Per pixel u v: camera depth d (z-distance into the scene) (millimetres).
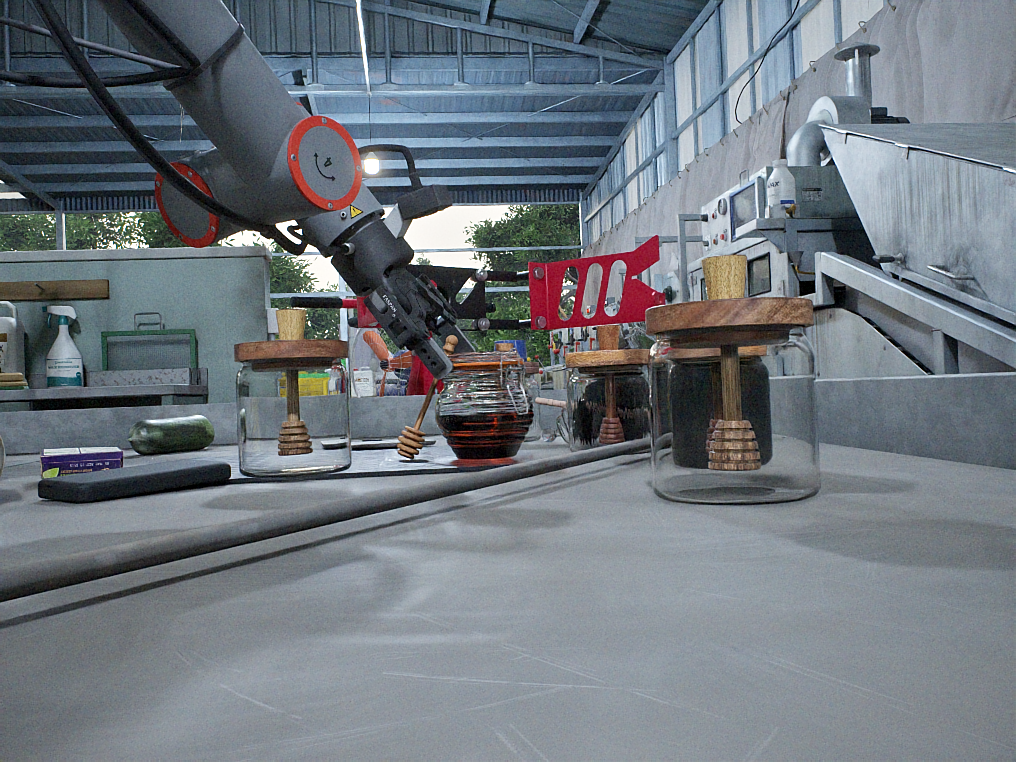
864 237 3060
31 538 508
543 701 209
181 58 683
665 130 9733
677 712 198
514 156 12835
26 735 201
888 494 547
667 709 200
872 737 180
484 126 11636
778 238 3026
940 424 751
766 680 217
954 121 4583
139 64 9264
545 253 22526
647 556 380
